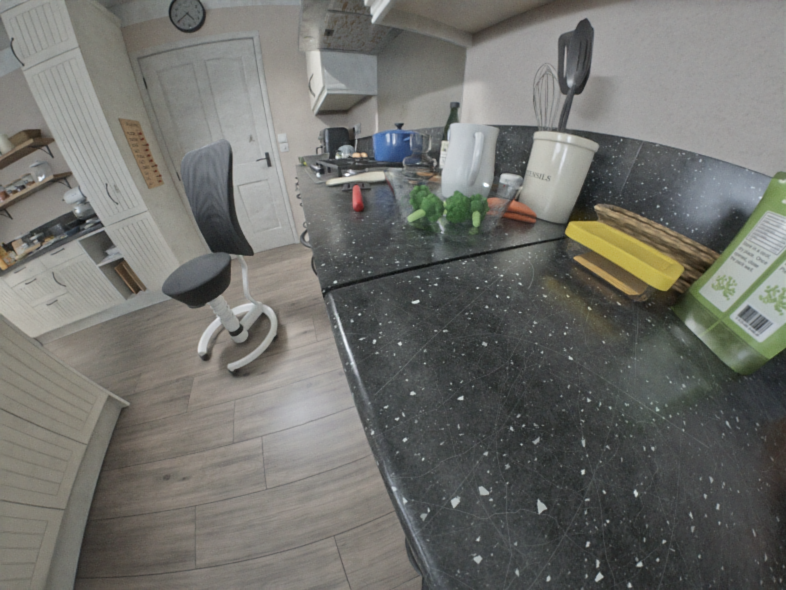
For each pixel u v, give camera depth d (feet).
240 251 3.320
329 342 4.050
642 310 0.467
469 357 0.373
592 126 0.928
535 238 0.854
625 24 0.439
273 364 3.603
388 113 3.330
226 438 2.492
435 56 1.815
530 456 0.233
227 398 2.996
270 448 2.481
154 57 2.311
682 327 0.399
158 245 4.012
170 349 3.673
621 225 0.689
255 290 5.395
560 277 0.596
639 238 0.635
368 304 0.489
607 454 0.211
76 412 1.516
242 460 2.293
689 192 0.567
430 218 0.886
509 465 0.228
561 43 0.558
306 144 5.643
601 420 0.253
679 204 0.633
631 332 0.399
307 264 6.432
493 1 0.805
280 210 6.696
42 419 1.015
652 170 0.702
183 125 3.731
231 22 2.611
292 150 5.588
